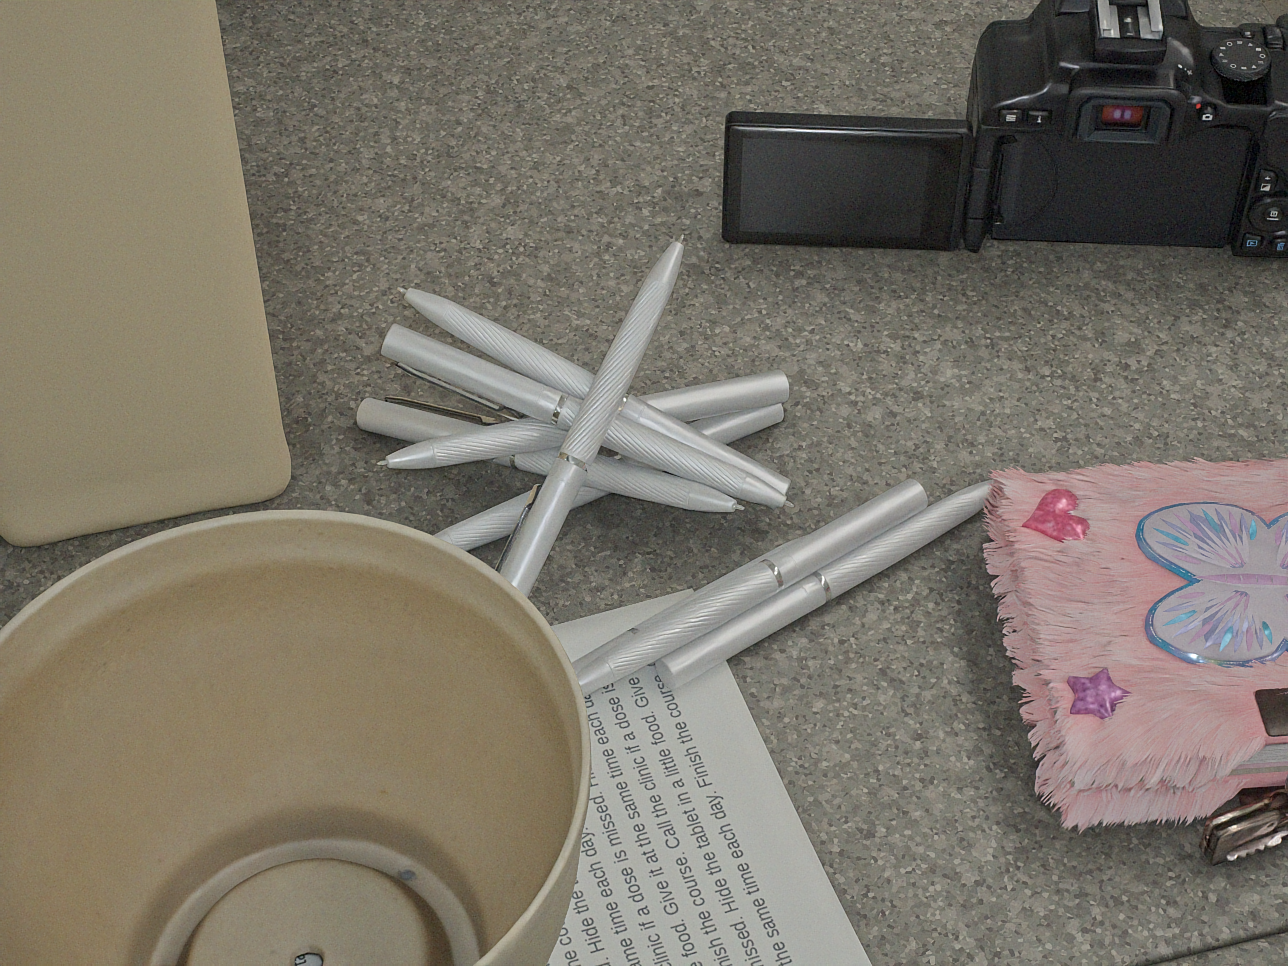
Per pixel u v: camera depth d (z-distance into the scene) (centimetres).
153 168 68.1
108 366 73.0
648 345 83.8
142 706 66.3
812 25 95.7
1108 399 82.1
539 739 63.9
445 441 76.2
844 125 83.0
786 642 75.1
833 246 87.0
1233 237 86.4
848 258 86.8
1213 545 73.5
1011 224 86.8
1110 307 85.1
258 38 95.2
